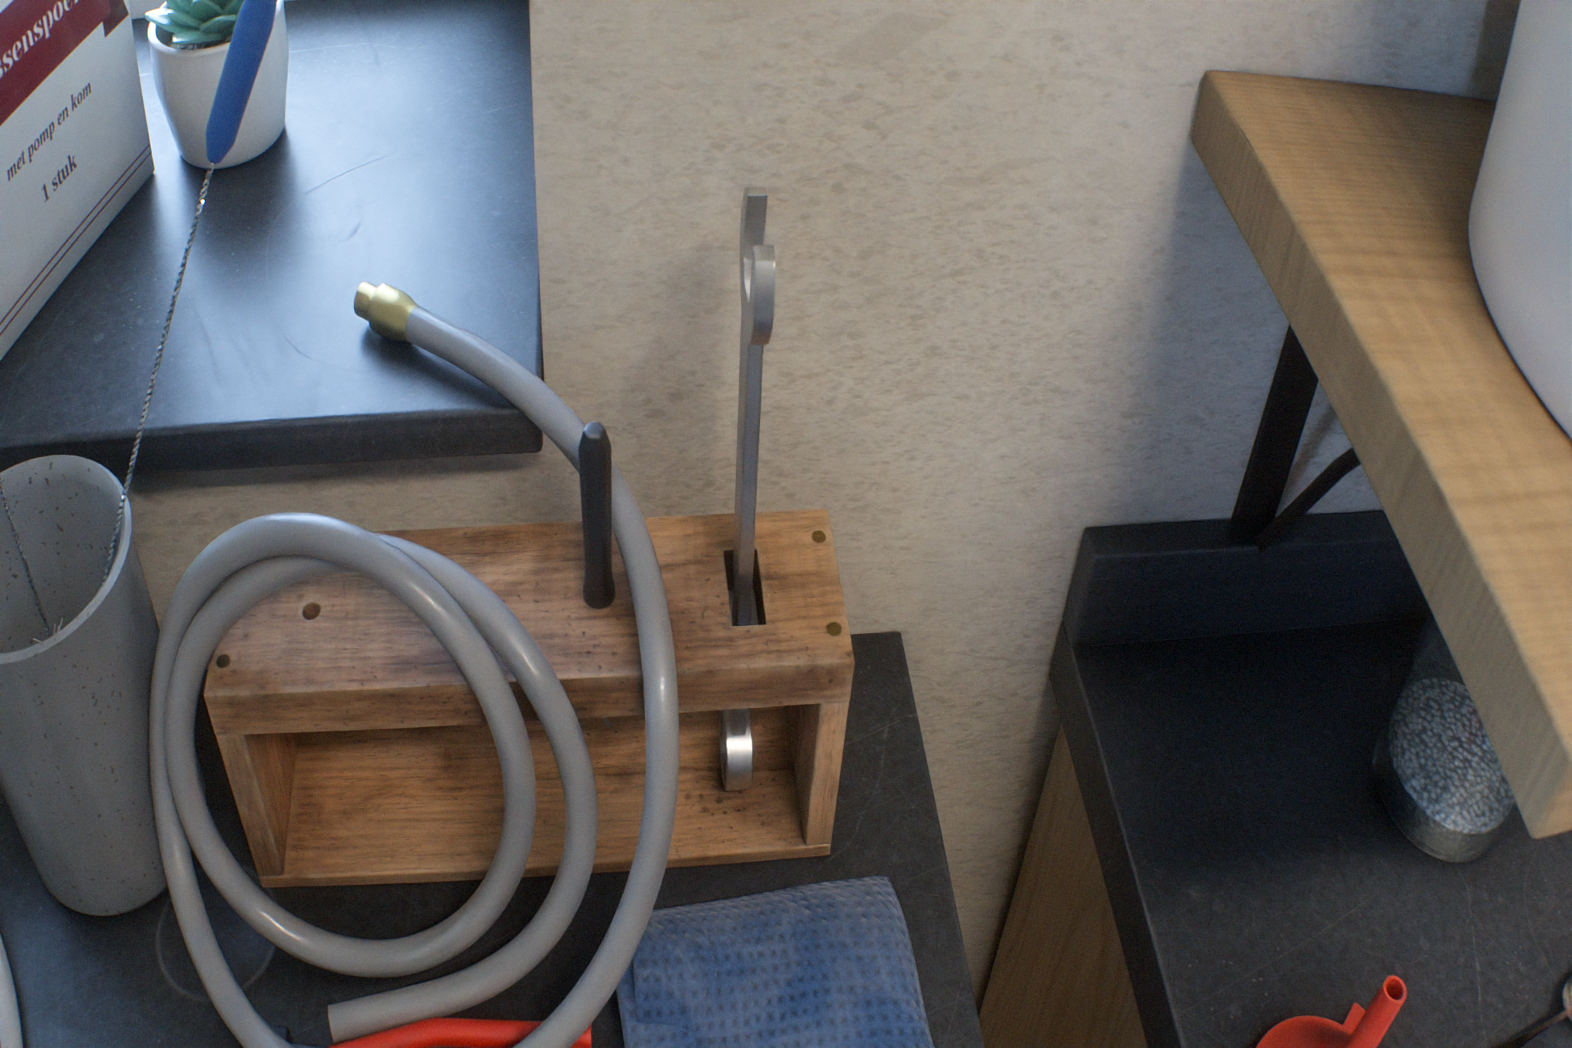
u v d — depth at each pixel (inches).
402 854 25.27
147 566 26.21
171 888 22.63
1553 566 15.62
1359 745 28.88
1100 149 23.67
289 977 23.75
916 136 23.08
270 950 24.05
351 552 21.14
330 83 30.55
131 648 21.79
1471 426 17.22
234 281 25.67
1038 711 32.58
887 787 27.50
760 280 19.96
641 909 22.26
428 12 32.92
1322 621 30.90
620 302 24.26
